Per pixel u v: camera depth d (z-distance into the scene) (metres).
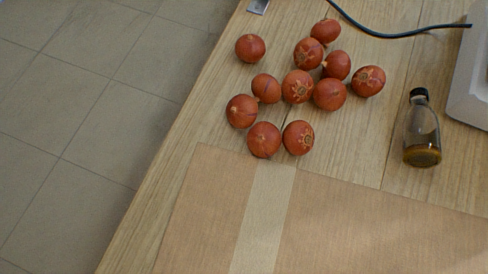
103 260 0.320
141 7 1.579
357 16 0.445
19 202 1.199
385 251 0.320
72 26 1.532
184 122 0.380
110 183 1.229
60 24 1.538
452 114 0.368
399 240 0.324
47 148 1.285
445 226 0.329
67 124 1.327
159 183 0.351
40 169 1.250
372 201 0.339
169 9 1.573
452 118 0.383
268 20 0.442
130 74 1.423
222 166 0.354
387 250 0.320
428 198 0.345
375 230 0.328
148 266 0.318
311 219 0.332
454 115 0.368
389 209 0.336
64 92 1.387
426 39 0.430
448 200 0.344
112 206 1.194
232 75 0.406
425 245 0.322
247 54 0.386
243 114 0.346
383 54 0.420
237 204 0.338
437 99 0.393
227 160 0.357
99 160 1.265
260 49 0.386
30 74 1.424
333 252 0.319
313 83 0.373
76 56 1.463
